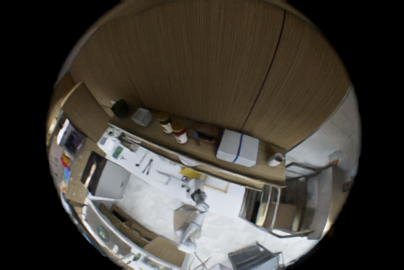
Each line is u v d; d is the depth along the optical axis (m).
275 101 0.431
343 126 0.264
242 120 0.627
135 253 0.627
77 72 0.727
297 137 0.537
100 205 1.213
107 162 1.403
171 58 0.433
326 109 0.297
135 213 1.645
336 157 0.393
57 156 0.852
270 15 0.151
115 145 1.543
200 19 0.248
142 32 0.320
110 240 0.631
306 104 0.353
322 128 0.384
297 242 0.981
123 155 1.447
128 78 0.638
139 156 1.449
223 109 0.612
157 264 0.581
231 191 1.197
